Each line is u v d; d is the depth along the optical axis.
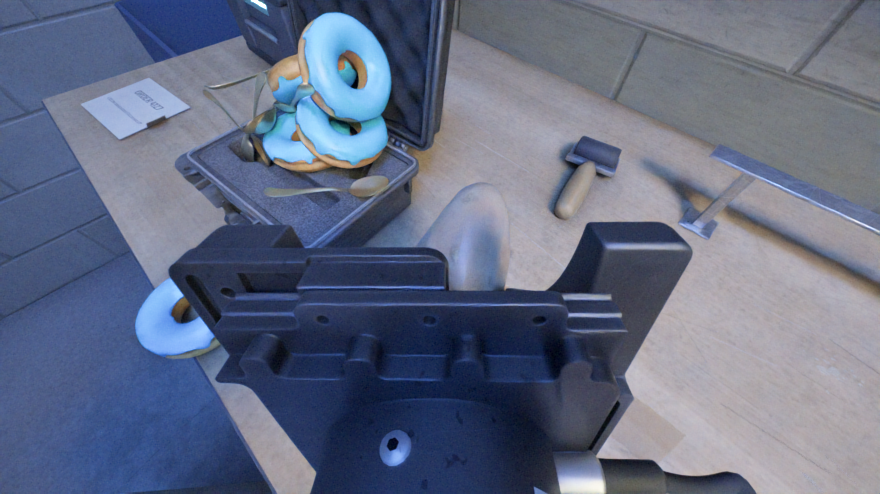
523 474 0.059
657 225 0.075
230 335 0.063
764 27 0.421
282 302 0.067
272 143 0.352
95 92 0.578
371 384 0.063
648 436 0.292
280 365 0.063
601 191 0.466
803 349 0.341
